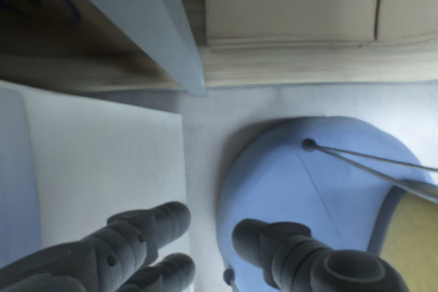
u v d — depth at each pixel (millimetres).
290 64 497
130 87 490
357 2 417
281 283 98
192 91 532
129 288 102
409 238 430
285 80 500
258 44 448
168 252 380
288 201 504
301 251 95
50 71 481
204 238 695
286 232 112
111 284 79
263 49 486
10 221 102
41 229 116
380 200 512
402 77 507
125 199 225
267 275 112
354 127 509
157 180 339
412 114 680
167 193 395
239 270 520
